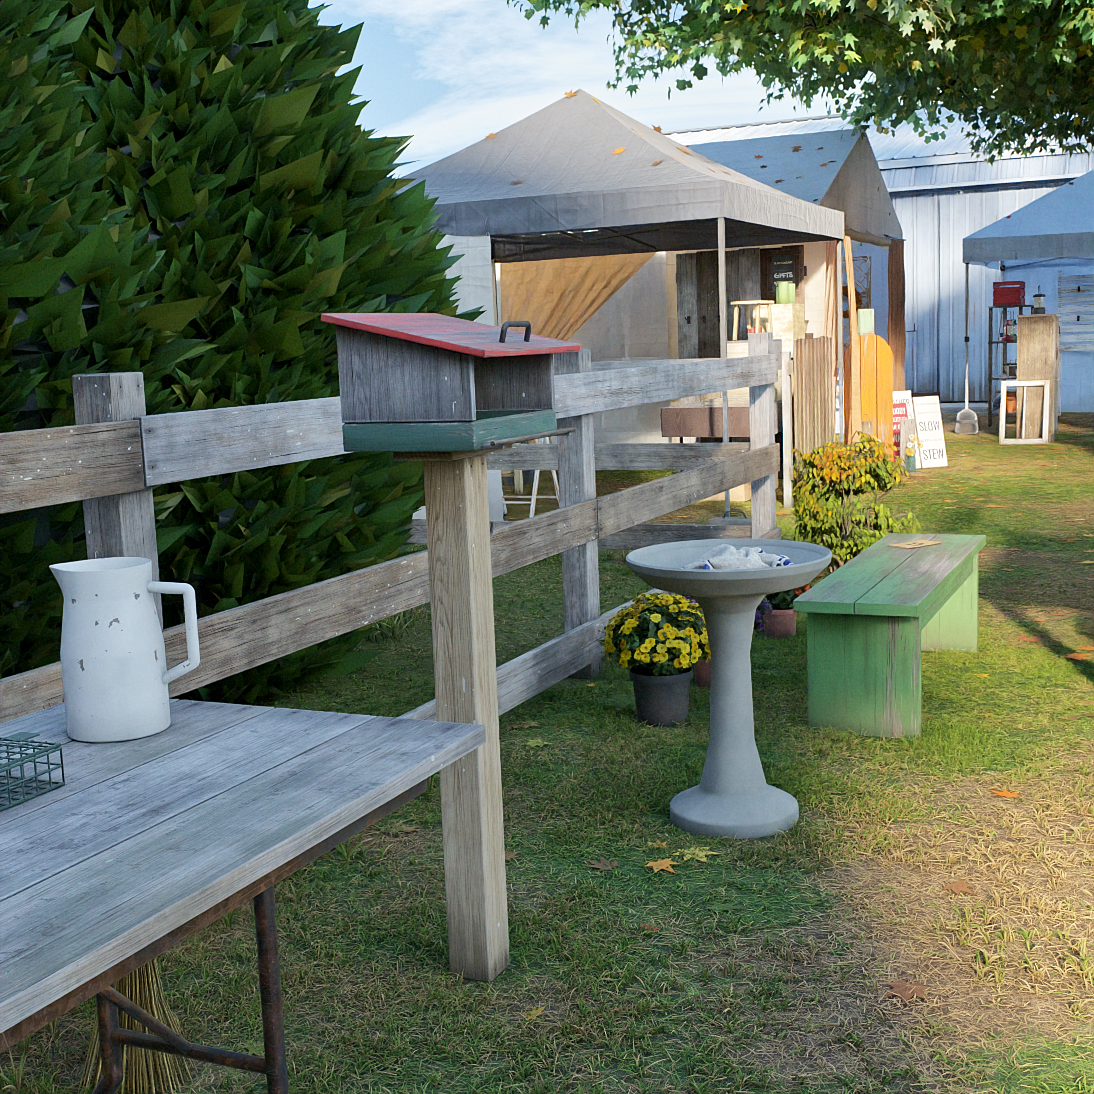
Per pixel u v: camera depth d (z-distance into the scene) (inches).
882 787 147.16
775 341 400.42
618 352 500.17
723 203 326.90
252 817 56.40
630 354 498.11
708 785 138.51
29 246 148.98
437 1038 98.03
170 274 176.15
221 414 120.79
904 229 836.25
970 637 205.18
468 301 357.12
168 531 167.62
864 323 455.77
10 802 58.81
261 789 59.94
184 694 184.69
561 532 185.71
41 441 102.14
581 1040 96.85
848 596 164.61
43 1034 100.74
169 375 176.75
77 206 158.93
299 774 61.84
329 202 182.10
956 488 408.34
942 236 824.11
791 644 214.31
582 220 341.52
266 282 179.72
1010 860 125.92
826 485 248.07
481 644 103.66
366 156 187.42
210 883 49.63
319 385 185.59
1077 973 104.16
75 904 48.18
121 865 51.68
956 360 831.17
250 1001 104.77
